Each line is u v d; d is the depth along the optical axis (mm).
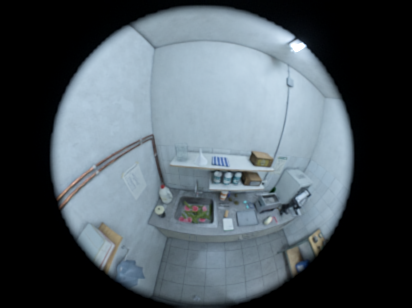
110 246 123
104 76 165
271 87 543
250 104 666
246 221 768
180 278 481
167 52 444
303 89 426
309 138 693
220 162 743
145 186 753
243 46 368
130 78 355
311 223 468
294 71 354
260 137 804
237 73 539
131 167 566
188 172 1067
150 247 606
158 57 465
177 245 1025
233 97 657
